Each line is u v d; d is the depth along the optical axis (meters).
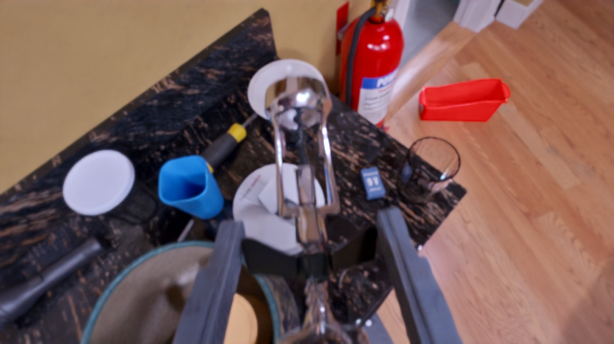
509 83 1.671
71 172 0.419
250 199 0.457
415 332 0.113
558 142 1.501
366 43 0.678
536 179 1.429
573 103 1.589
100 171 0.417
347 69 0.715
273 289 0.315
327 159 0.179
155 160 0.545
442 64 1.757
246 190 0.464
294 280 0.442
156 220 0.496
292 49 0.690
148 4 0.411
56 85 0.391
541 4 1.910
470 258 1.300
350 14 0.771
